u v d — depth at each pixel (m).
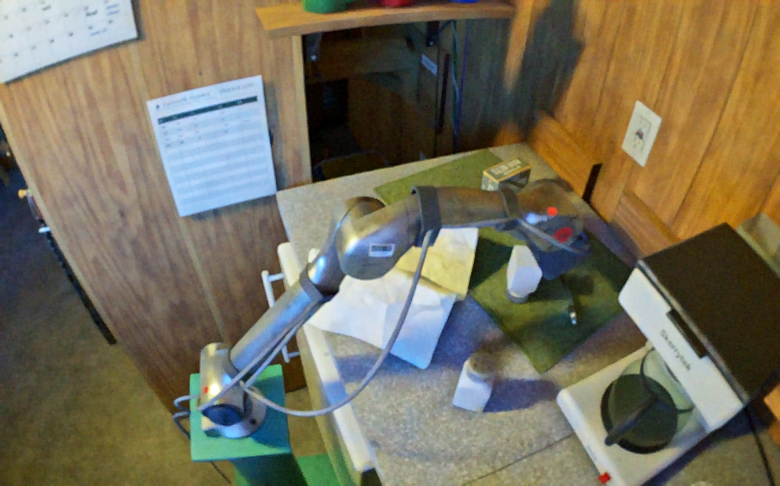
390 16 0.701
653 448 0.545
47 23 0.577
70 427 1.424
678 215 0.777
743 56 0.541
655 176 0.813
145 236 0.961
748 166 0.595
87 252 0.921
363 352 0.716
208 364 0.663
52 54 0.617
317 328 0.822
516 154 1.107
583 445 0.600
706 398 0.364
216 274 1.118
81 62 0.659
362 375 0.688
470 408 0.643
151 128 0.805
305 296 0.546
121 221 0.910
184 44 0.725
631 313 0.459
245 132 0.886
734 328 0.367
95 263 0.949
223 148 0.891
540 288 0.807
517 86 1.176
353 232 0.485
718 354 0.348
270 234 1.098
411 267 0.832
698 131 0.681
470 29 1.300
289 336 0.559
